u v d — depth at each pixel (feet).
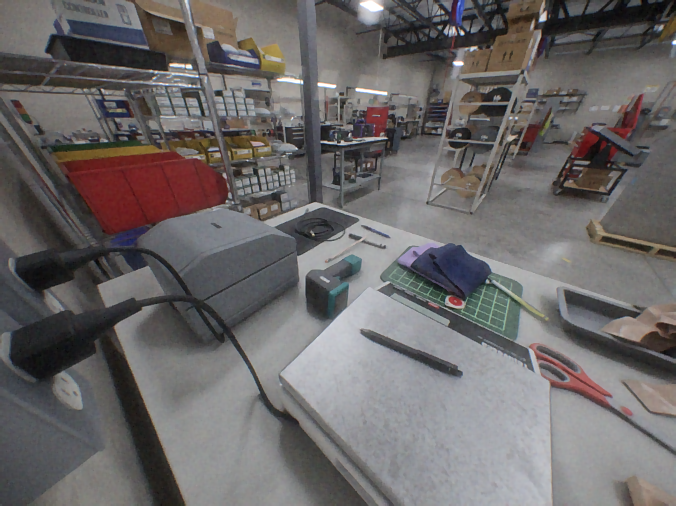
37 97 11.097
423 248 2.073
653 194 7.149
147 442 1.256
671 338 1.217
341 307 1.474
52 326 0.432
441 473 0.640
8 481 0.385
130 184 2.052
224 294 1.243
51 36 1.517
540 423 0.746
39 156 3.108
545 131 26.736
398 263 1.970
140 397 1.635
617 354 1.271
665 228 7.282
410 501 0.593
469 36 24.139
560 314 1.387
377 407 0.780
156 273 1.284
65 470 0.447
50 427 0.404
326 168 18.567
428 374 0.881
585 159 13.569
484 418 0.756
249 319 1.450
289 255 1.561
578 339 1.353
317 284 1.431
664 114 30.086
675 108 29.609
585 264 7.048
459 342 1.007
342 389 0.830
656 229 7.409
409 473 0.639
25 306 0.579
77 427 0.443
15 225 1.418
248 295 1.384
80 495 0.615
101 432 0.510
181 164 2.312
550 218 10.157
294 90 21.949
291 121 22.888
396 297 1.399
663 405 1.030
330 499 0.781
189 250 1.139
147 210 2.224
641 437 0.944
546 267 6.881
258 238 1.295
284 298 1.617
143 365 1.181
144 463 1.072
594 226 8.651
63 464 0.441
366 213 10.385
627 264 7.078
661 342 1.256
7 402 0.351
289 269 1.606
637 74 30.333
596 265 7.008
